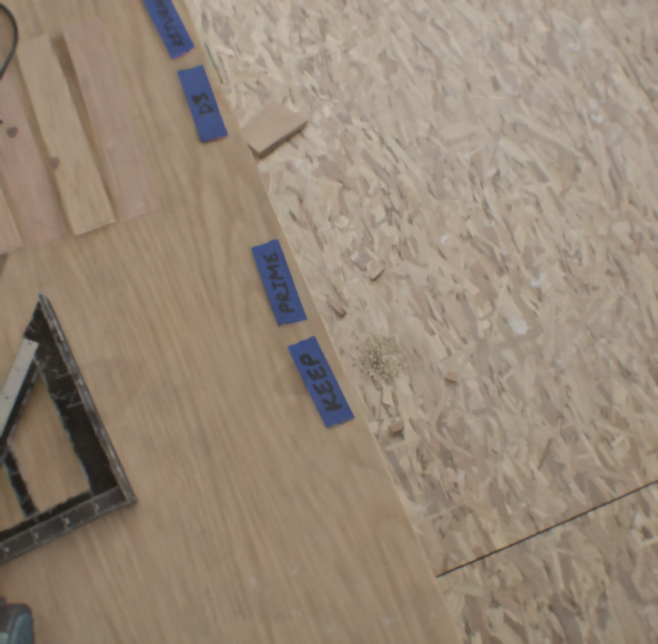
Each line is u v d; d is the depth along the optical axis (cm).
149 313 89.8
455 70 188.3
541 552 162.7
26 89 96.5
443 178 181.8
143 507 84.9
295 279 90.7
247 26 191.2
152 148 94.5
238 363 88.5
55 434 86.7
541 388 170.6
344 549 83.8
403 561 83.5
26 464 85.9
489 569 161.9
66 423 85.7
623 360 172.0
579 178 181.9
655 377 171.1
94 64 96.6
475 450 167.6
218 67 188.6
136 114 95.6
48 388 86.6
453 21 191.5
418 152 183.3
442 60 188.9
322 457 86.1
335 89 187.1
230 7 192.4
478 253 177.7
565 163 182.7
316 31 190.8
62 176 93.1
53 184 93.5
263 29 191.0
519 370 171.5
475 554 162.6
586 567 161.9
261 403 87.5
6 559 82.7
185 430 86.8
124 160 93.9
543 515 164.4
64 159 93.7
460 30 190.9
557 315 174.3
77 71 96.4
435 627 82.0
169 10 98.7
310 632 81.9
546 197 180.8
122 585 83.0
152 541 84.0
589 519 164.2
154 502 85.0
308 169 182.4
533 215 179.7
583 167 182.5
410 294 175.5
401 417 169.2
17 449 86.3
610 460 167.0
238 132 95.0
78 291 90.4
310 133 184.5
